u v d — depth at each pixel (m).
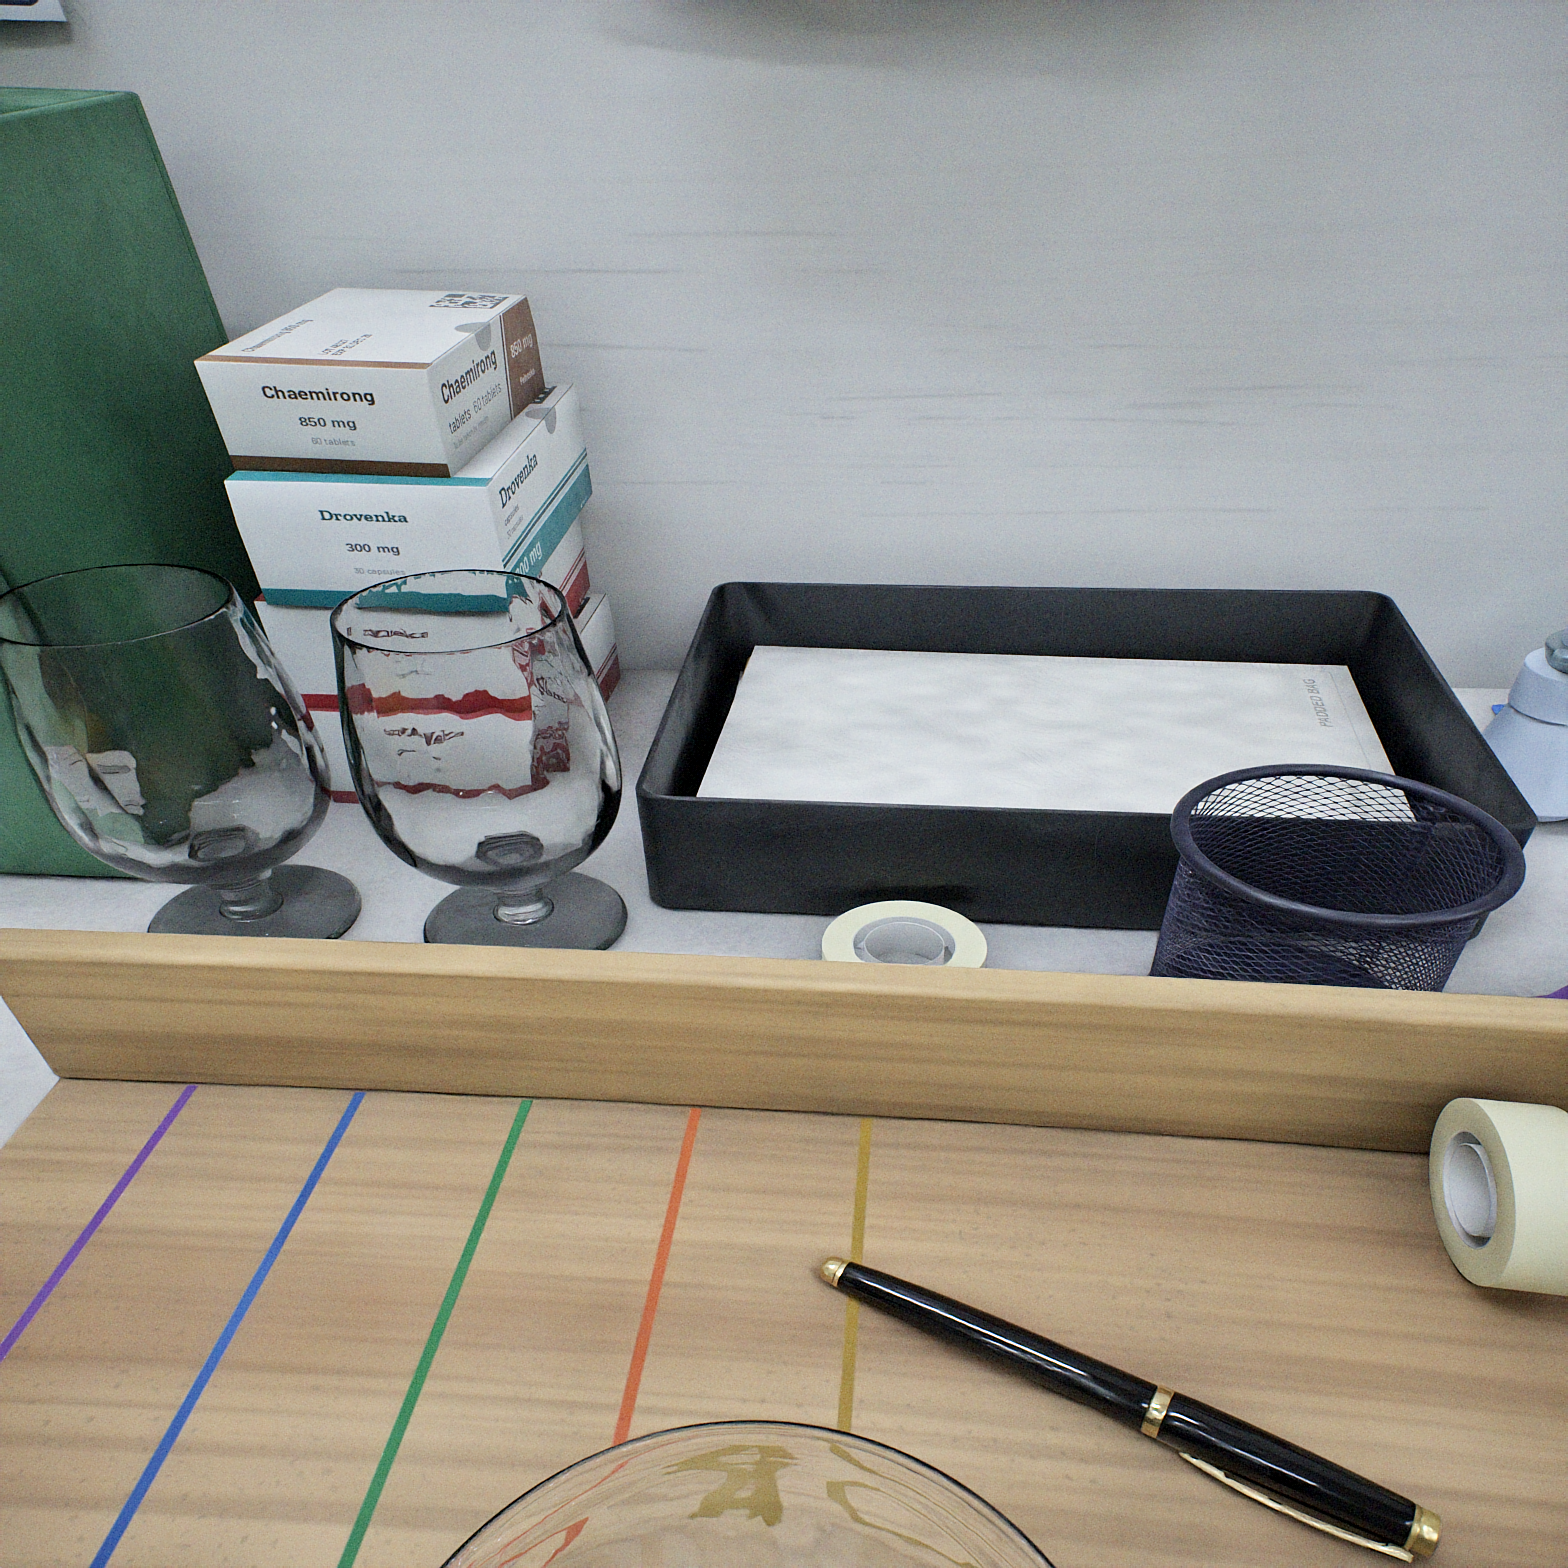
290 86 0.525
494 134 0.529
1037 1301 0.354
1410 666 0.569
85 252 0.479
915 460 0.607
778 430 0.602
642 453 0.616
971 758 0.552
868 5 0.490
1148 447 0.593
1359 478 0.596
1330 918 0.369
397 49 0.513
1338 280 0.540
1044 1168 0.391
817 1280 0.360
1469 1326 0.348
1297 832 0.459
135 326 0.507
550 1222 0.378
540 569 0.538
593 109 0.520
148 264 0.515
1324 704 0.587
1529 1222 0.326
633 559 0.657
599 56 0.508
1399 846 0.438
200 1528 0.312
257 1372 0.342
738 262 0.553
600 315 0.573
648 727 0.642
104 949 0.386
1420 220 0.523
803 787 0.534
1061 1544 0.304
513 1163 0.396
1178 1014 0.360
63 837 0.523
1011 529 0.627
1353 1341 0.345
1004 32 0.492
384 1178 0.392
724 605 0.642
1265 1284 0.358
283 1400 0.336
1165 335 0.559
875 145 0.519
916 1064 0.386
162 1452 0.326
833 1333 0.347
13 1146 0.407
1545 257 0.529
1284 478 0.599
